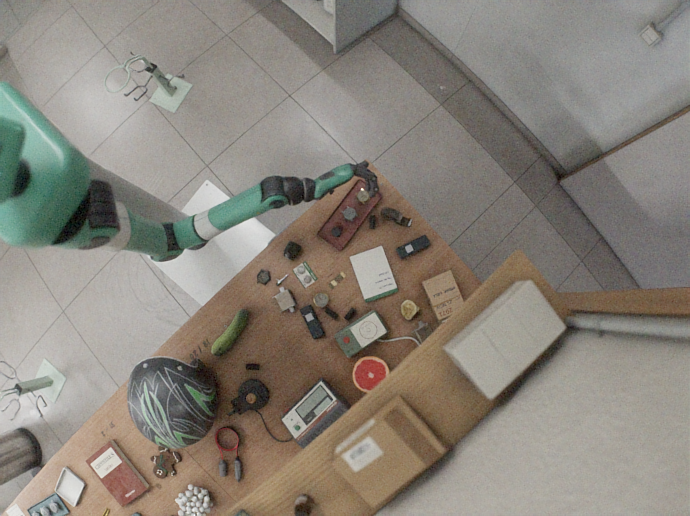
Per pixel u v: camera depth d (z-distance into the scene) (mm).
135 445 1223
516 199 2212
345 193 1303
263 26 2250
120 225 759
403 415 702
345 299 1279
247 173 2180
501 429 697
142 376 1010
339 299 1278
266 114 2208
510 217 2203
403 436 700
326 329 1270
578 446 495
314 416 1171
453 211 2196
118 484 1184
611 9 1170
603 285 2192
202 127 2193
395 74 2246
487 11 1713
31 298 2092
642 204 1729
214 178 2173
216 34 2239
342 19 1954
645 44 1160
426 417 778
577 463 469
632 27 1153
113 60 2212
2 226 547
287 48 2242
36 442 2003
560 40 1503
